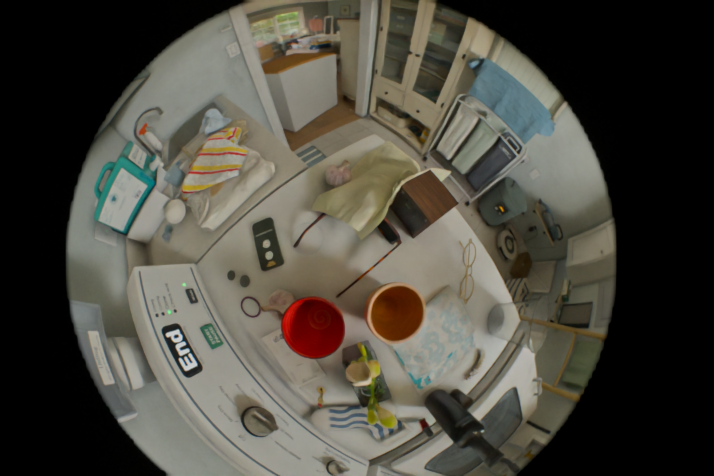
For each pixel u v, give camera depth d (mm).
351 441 249
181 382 135
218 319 290
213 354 226
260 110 834
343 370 287
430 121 1001
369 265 321
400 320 282
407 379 280
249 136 393
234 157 329
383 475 184
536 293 868
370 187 285
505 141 565
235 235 335
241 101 666
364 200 284
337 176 313
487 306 301
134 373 79
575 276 365
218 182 327
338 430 250
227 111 443
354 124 1510
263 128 397
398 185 265
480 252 323
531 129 301
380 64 776
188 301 248
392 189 266
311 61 801
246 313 304
